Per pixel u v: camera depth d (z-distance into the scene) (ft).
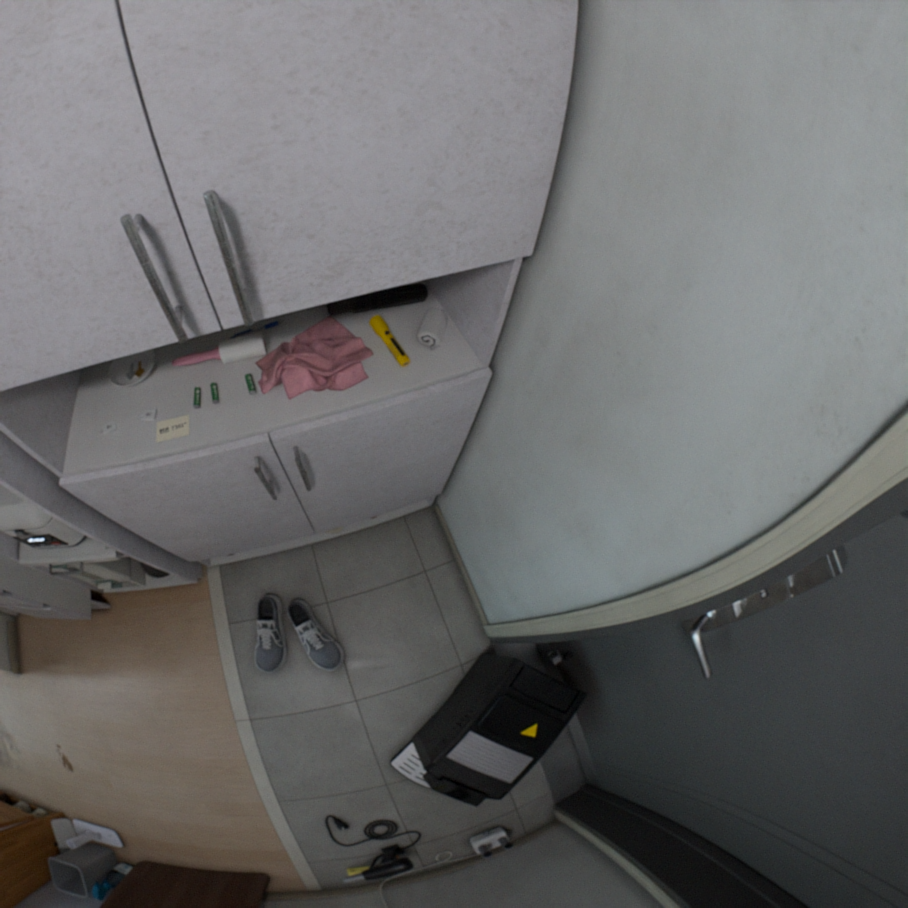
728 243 0.746
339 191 1.290
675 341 1.058
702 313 0.913
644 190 1.039
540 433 2.101
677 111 0.768
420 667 3.297
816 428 0.415
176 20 0.769
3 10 0.527
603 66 0.984
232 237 1.302
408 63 1.018
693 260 0.909
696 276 0.911
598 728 1.696
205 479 2.464
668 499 1.128
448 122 1.194
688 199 0.861
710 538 0.859
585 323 1.554
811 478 0.401
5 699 2.305
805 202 0.390
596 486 1.624
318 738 2.738
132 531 2.873
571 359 1.706
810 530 0.333
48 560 2.639
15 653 2.989
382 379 2.509
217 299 1.470
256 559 4.430
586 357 1.591
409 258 1.591
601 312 1.435
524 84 1.132
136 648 3.501
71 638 3.454
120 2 0.678
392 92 1.079
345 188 1.288
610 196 1.213
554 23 0.961
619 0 0.740
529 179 1.447
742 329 0.747
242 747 2.644
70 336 1.369
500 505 2.811
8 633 3.125
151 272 1.148
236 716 2.942
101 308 1.332
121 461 2.194
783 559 0.424
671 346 1.081
